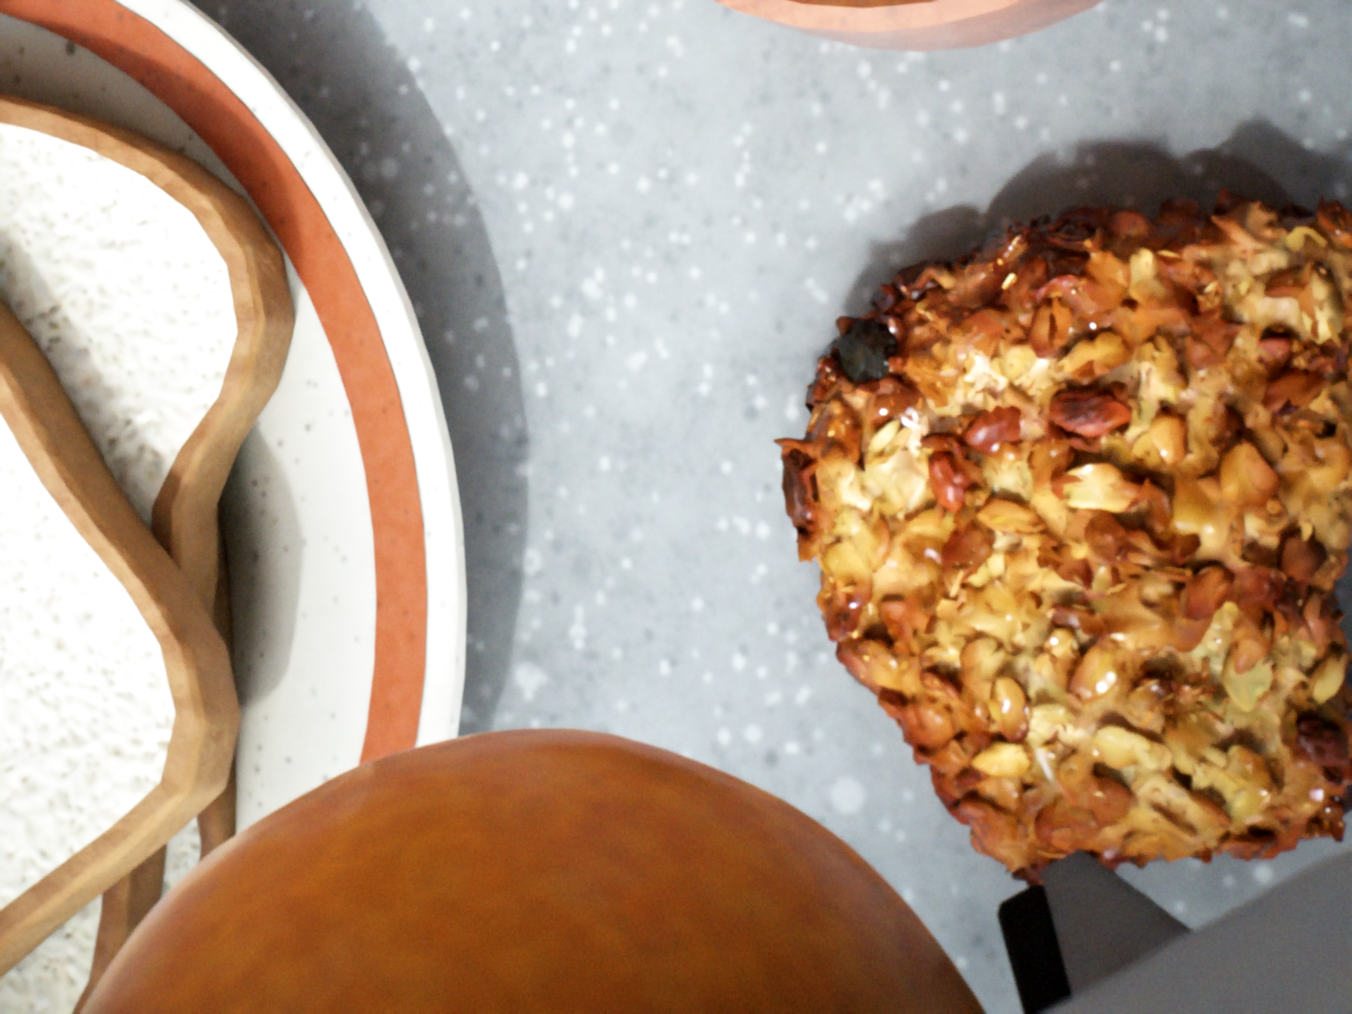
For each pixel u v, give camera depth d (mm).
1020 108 338
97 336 342
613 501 350
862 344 324
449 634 335
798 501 326
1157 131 332
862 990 78
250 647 351
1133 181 332
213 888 82
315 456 346
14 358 335
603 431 351
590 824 80
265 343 339
